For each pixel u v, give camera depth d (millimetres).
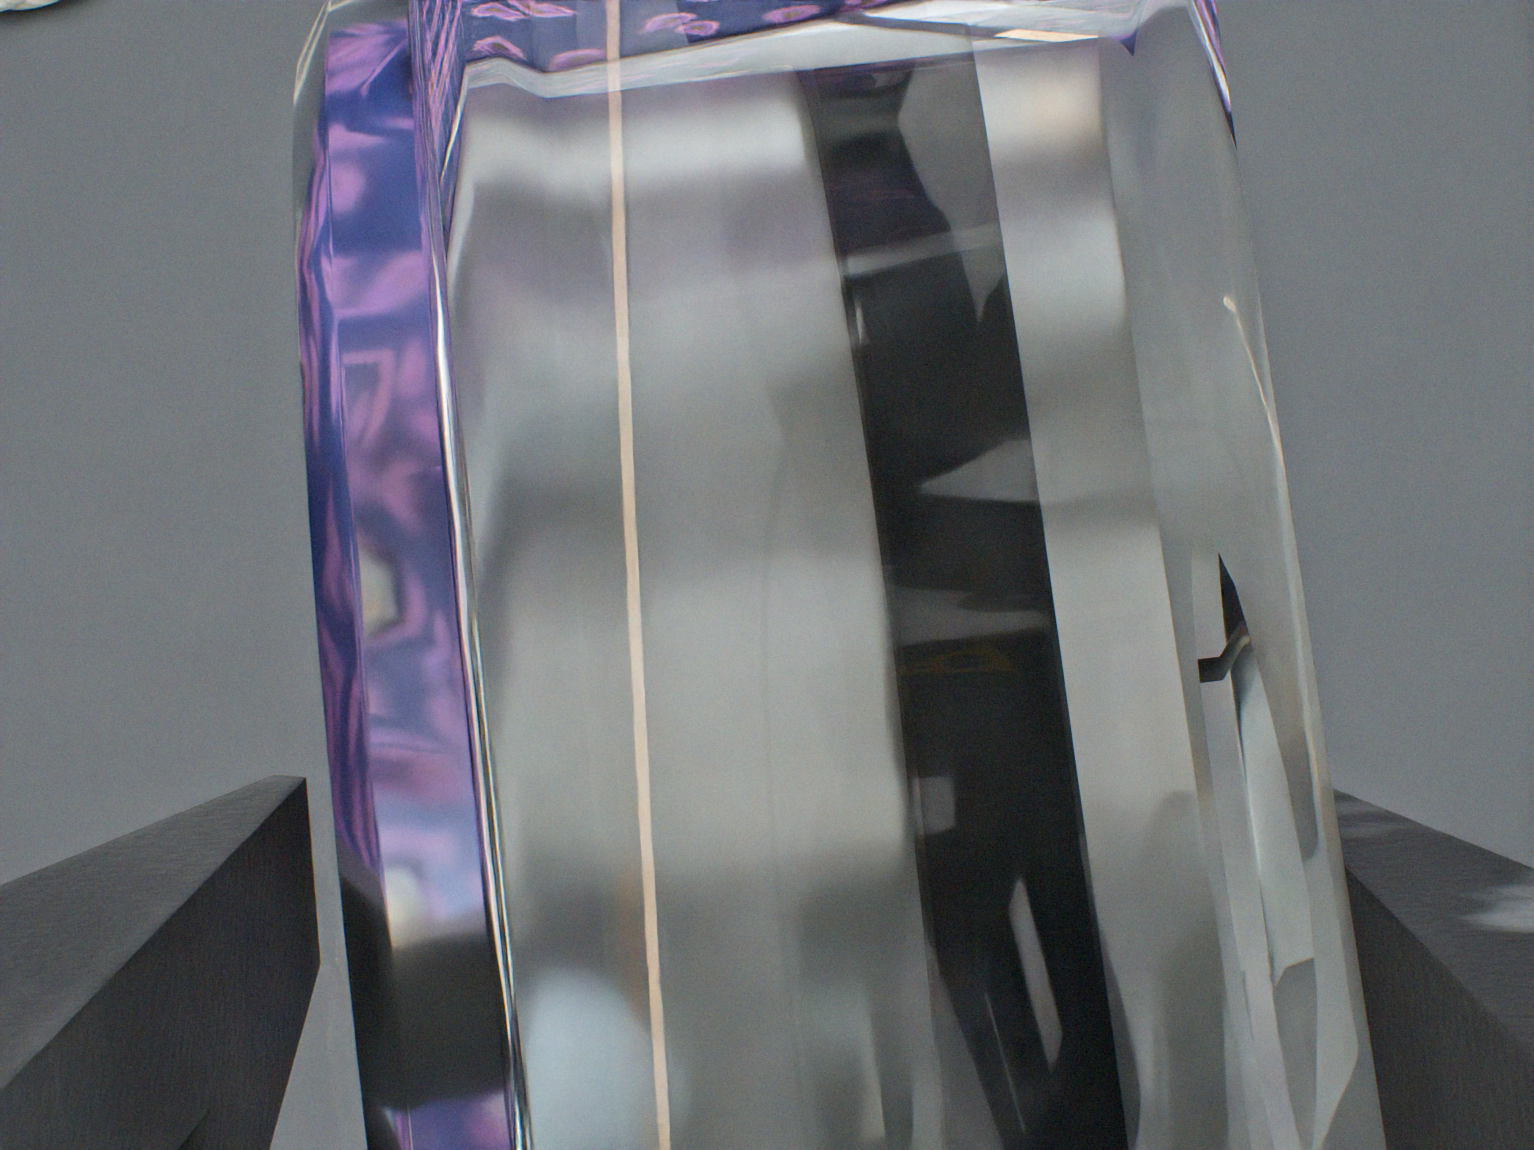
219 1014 130
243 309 580
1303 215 565
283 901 140
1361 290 560
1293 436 553
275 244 583
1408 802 533
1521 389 552
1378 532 547
